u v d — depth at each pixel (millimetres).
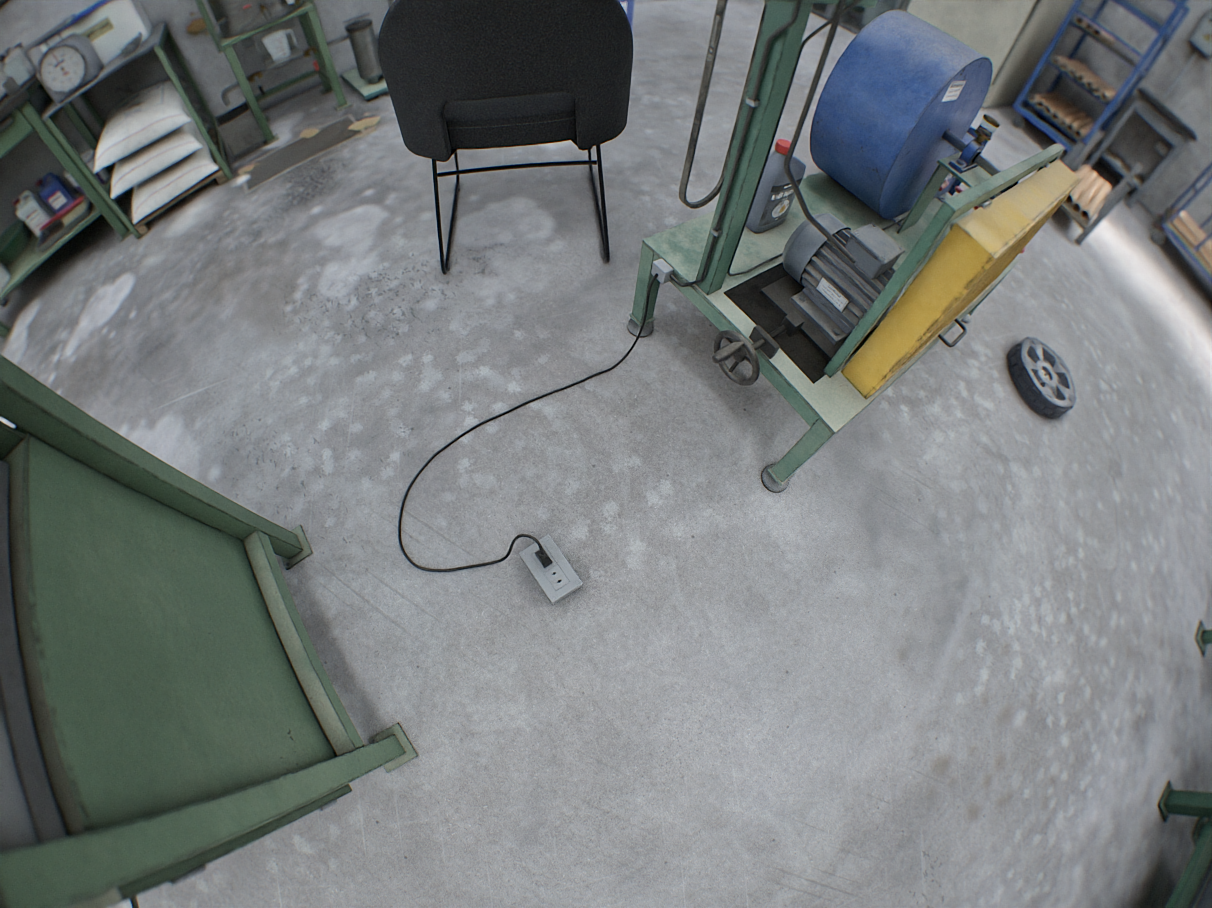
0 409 305
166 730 364
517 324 1225
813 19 2600
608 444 1089
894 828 728
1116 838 598
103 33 908
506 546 997
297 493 1041
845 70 709
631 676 891
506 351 1191
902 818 736
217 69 1559
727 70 1953
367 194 1487
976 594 929
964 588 936
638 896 707
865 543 990
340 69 1981
